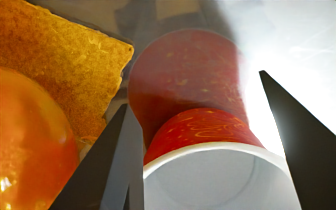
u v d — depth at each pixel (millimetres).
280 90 145
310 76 316
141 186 160
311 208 118
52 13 309
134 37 311
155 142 279
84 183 142
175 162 323
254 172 320
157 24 310
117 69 307
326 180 122
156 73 315
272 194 292
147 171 210
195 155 323
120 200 147
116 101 318
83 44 304
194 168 324
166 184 326
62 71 307
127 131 157
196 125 267
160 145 261
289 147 131
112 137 151
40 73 307
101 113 312
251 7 309
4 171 242
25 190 247
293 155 129
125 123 156
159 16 309
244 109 319
